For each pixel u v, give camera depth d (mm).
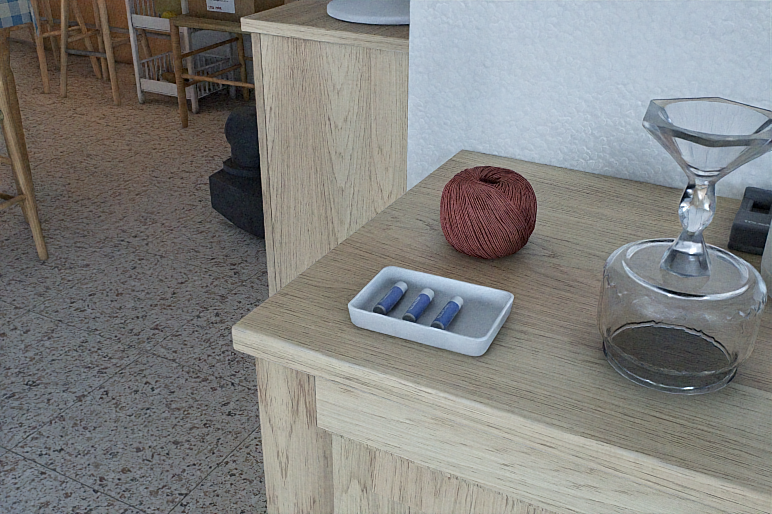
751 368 580
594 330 623
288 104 1412
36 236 2386
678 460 496
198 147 3267
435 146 986
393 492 637
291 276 1573
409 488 629
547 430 524
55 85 4021
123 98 3839
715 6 782
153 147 3264
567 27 855
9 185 2915
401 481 631
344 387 612
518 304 656
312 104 1389
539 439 530
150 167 3075
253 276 2340
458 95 945
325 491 675
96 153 3201
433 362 585
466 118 952
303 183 1467
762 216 744
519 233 701
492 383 563
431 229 776
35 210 2361
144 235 2569
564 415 533
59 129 3448
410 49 950
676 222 793
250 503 1560
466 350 587
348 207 1442
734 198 846
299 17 1378
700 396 552
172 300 2221
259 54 1401
